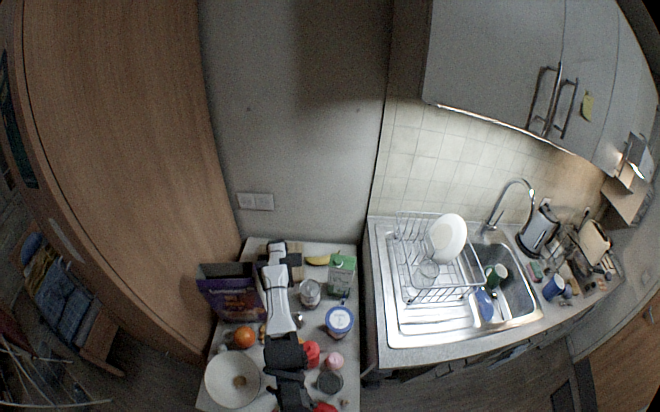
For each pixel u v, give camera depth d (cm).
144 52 31.1
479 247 82.5
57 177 16.7
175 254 54.9
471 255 85.5
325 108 67.8
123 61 26.0
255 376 53.7
